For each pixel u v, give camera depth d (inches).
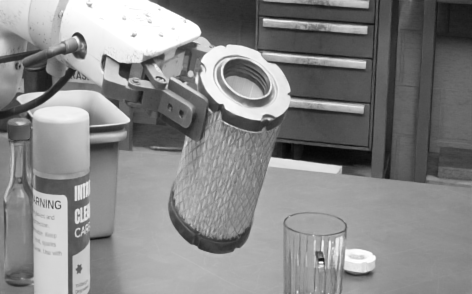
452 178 169.50
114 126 55.07
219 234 35.36
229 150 33.42
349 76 164.19
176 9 196.18
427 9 161.28
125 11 35.54
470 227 61.23
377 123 164.17
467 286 52.51
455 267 54.96
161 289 50.60
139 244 56.37
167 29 35.38
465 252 57.19
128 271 52.63
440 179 168.95
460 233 60.15
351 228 60.23
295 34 164.98
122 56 34.00
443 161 172.70
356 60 162.79
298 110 167.02
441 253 56.89
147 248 55.84
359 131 165.37
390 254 56.43
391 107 185.81
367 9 161.72
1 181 66.16
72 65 35.50
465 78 186.28
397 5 182.44
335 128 166.16
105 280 51.39
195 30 36.27
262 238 58.03
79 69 35.25
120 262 53.75
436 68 187.13
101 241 56.57
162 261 54.12
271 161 116.58
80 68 35.18
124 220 59.99
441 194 67.24
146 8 36.46
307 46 164.88
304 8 163.93
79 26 34.79
